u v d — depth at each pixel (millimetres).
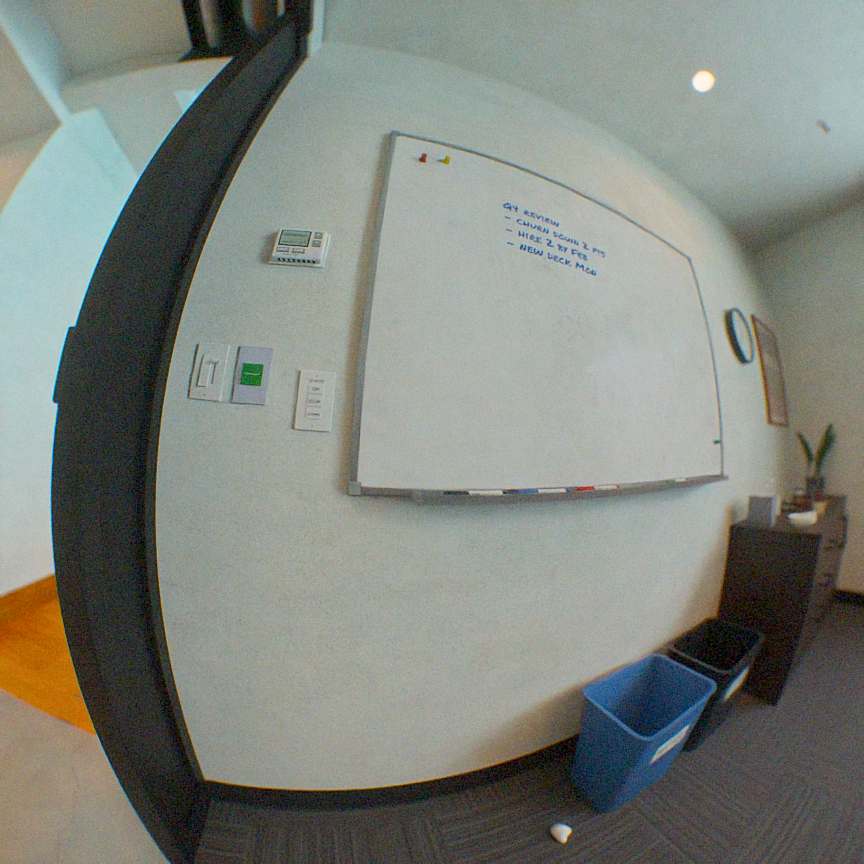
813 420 1122
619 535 707
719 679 446
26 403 792
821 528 531
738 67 432
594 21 538
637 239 904
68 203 788
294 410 559
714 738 417
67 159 660
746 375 1067
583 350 733
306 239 582
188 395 509
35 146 479
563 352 714
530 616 615
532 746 560
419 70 812
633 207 967
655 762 352
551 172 855
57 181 663
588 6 483
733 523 895
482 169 753
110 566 320
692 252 1068
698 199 1272
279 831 294
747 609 690
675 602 749
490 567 608
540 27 629
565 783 462
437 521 595
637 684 607
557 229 784
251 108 545
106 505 333
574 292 757
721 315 1057
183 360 513
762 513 769
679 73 610
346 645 513
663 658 612
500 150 810
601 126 1043
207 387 516
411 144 707
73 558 240
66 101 462
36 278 741
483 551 609
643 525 735
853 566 654
